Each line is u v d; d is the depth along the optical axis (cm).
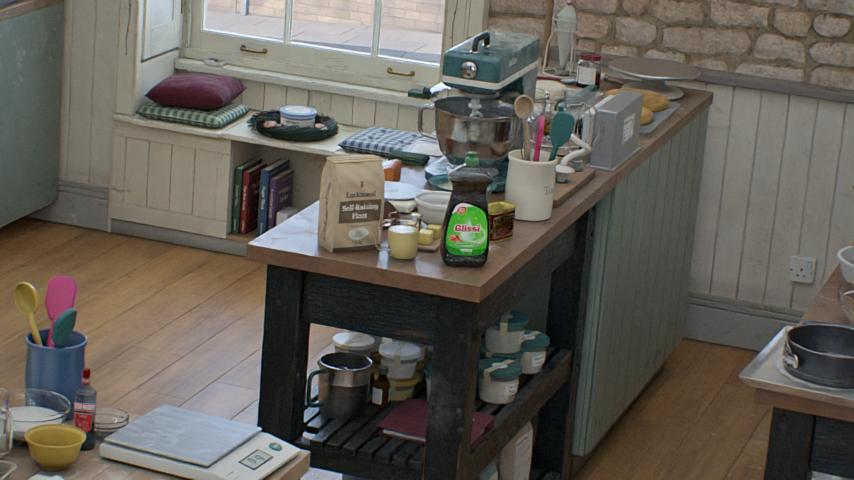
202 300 792.2
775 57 765.5
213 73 867.0
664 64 730.3
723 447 695.6
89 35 845.6
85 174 860.5
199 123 835.7
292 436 554.3
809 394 463.2
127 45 839.3
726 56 770.8
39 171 845.7
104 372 716.9
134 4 834.3
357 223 536.0
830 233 767.9
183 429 424.9
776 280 778.3
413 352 580.0
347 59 855.8
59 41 843.4
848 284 543.3
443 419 537.5
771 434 477.4
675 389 742.1
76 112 855.3
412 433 554.8
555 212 584.3
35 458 410.5
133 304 782.4
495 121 591.6
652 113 700.5
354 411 566.3
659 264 704.1
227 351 744.2
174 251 844.1
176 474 412.5
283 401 551.0
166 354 737.0
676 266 729.5
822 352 489.4
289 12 860.8
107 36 843.1
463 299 522.1
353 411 566.1
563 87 704.3
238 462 415.5
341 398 563.9
